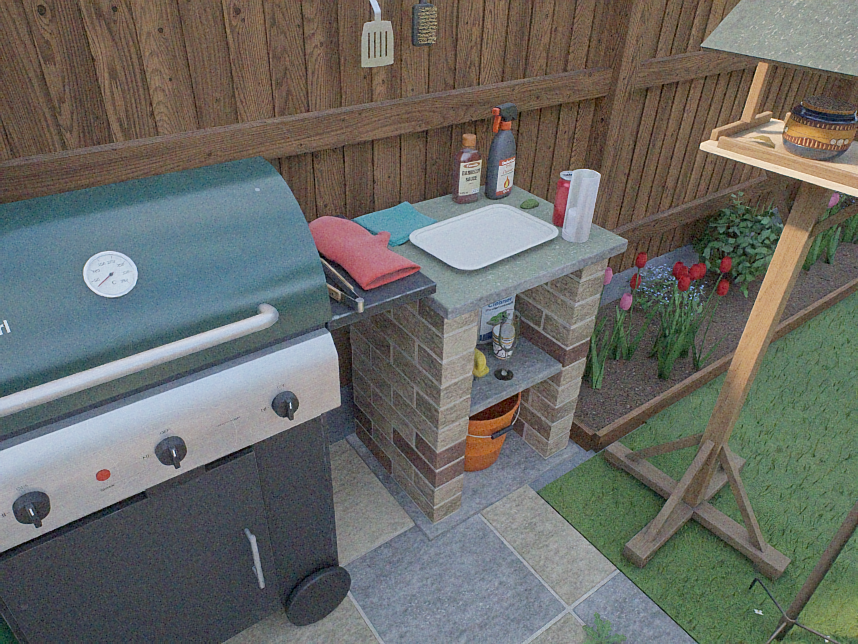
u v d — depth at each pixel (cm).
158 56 135.3
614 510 197.5
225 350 105.8
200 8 135.8
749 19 124.4
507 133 180.9
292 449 131.8
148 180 108.4
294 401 113.2
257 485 128.3
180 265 100.2
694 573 179.8
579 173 163.6
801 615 170.1
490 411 218.1
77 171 132.5
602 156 232.1
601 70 213.6
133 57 132.9
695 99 263.5
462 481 186.6
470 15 177.5
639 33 211.4
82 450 94.9
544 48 200.2
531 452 215.8
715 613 169.8
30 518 92.6
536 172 225.4
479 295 144.3
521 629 164.8
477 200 189.7
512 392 180.1
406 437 184.5
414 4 165.5
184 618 134.5
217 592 136.9
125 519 112.2
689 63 241.1
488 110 192.1
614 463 211.8
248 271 105.4
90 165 133.4
